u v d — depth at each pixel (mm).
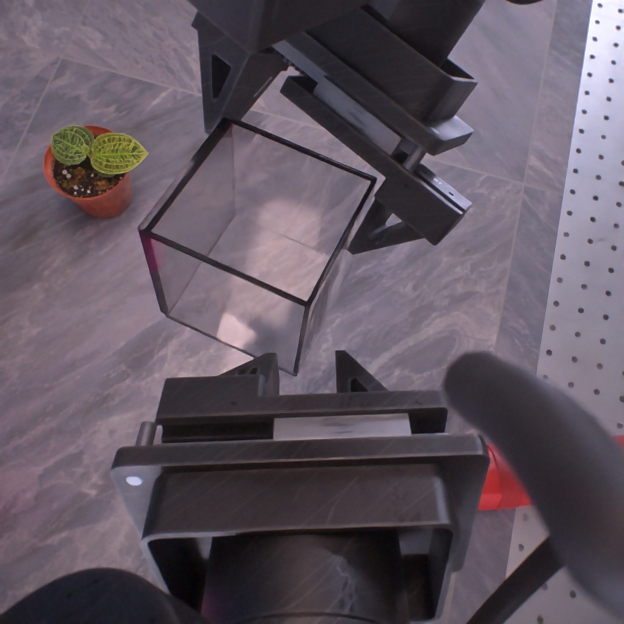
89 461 489
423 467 161
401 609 150
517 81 637
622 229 596
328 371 527
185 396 178
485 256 573
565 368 548
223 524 150
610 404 541
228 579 148
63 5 617
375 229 264
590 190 606
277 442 164
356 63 220
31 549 466
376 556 153
